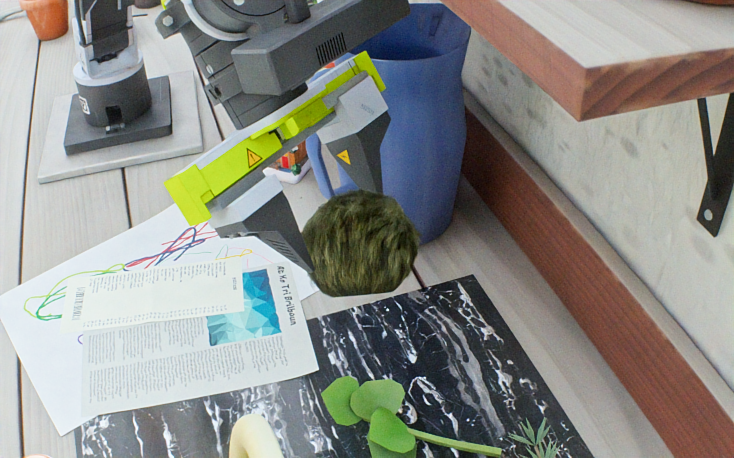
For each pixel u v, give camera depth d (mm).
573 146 630
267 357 630
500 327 650
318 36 388
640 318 546
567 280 649
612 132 566
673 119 487
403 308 672
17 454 550
